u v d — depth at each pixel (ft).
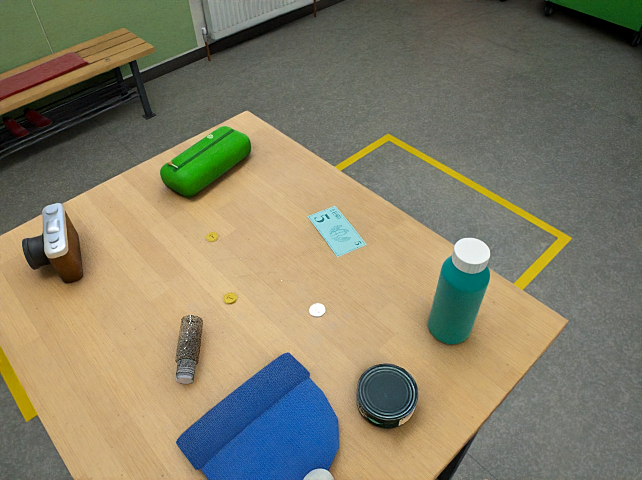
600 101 8.773
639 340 5.476
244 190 3.372
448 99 8.874
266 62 9.928
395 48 10.223
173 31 9.332
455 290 2.222
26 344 2.584
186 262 2.949
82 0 7.915
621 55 9.932
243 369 2.468
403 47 10.247
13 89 7.134
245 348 2.549
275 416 2.228
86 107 8.135
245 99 9.007
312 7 11.379
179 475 2.126
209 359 2.509
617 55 9.932
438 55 9.991
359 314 2.676
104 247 3.045
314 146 8.007
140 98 8.452
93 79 8.759
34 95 7.085
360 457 2.166
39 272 2.919
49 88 7.189
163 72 9.658
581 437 4.766
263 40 10.593
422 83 9.261
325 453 2.122
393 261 2.921
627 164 7.565
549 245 6.469
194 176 3.238
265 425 2.200
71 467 2.152
